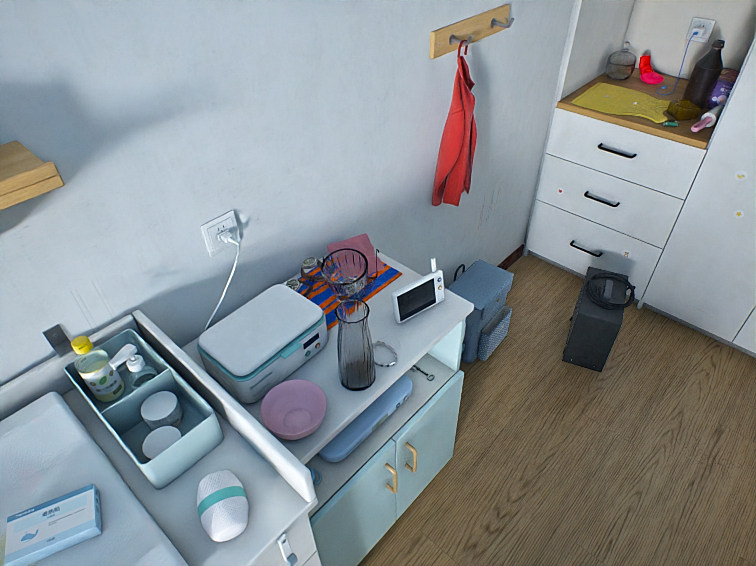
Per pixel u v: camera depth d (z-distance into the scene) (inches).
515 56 69.45
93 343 38.99
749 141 67.94
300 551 38.46
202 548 30.50
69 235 35.52
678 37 87.10
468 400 79.32
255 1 38.07
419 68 55.55
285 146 46.40
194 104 38.09
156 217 39.90
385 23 48.86
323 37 44.17
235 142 42.24
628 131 77.99
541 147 89.68
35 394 37.29
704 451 72.12
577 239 94.09
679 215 79.17
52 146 32.27
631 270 89.72
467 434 74.87
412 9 50.74
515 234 98.96
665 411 77.15
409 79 55.12
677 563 61.26
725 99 77.31
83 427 35.47
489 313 80.14
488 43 63.26
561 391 80.25
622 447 72.82
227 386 41.88
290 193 49.47
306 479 30.46
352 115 51.07
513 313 93.36
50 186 27.20
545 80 79.34
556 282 99.49
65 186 33.90
